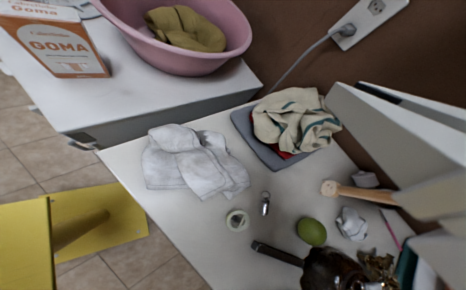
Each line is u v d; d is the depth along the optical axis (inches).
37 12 8.80
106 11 10.88
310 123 13.03
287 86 21.88
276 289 12.52
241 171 13.69
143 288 34.42
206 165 12.66
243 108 16.29
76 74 12.96
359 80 15.83
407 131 2.23
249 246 12.82
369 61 14.47
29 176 33.58
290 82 21.21
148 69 16.12
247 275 12.08
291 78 20.77
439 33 11.06
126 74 15.11
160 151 12.09
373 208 19.73
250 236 13.11
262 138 13.86
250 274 12.18
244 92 21.23
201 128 14.67
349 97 3.38
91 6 16.07
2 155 33.12
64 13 9.34
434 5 10.56
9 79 37.66
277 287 12.59
